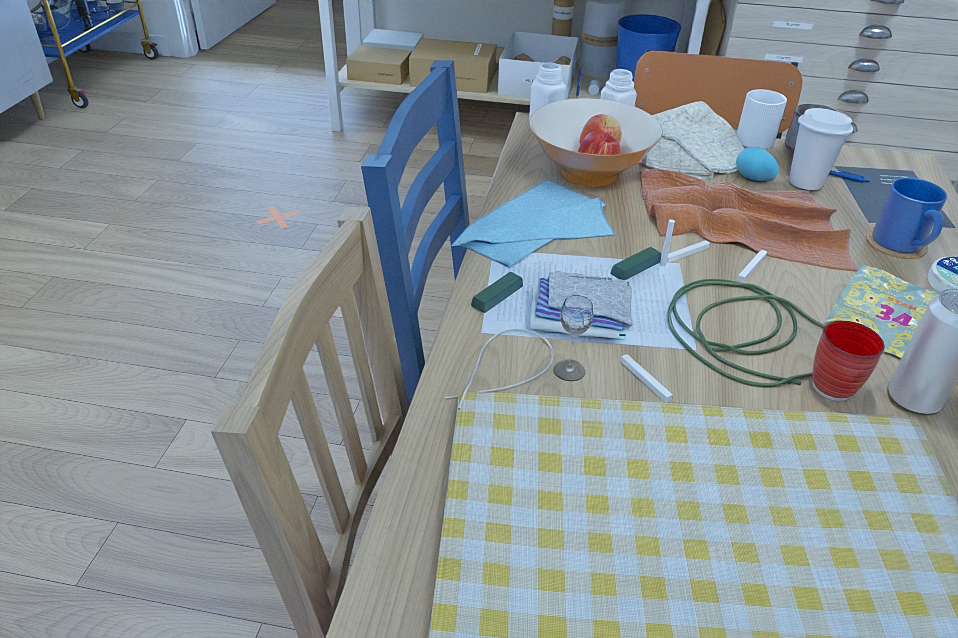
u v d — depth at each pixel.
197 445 1.880
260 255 2.523
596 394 0.980
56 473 1.802
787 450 0.895
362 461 1.080
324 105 3.461
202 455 1.855
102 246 2.542
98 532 1.679
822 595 0.752
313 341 0.900
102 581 1.587
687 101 1.816
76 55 3.861
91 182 2.870
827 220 1.319
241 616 1.534
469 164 3.053
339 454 1.868
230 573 1.608
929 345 0.907
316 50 3.996
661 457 0.884
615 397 0.976
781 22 2.601
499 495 0.831
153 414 1.957
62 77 3.639
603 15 3.112
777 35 2.630
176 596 1.564
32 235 2.583
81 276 2.409
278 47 4.017
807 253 1.243
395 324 1.192
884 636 0.718
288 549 0.793
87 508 1.727
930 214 1.185
